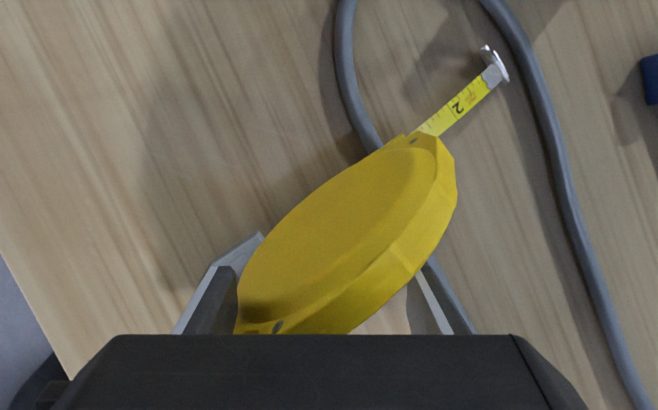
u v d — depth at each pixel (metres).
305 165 0.235
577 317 0.254
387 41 0.231
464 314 0.241
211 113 0.229
